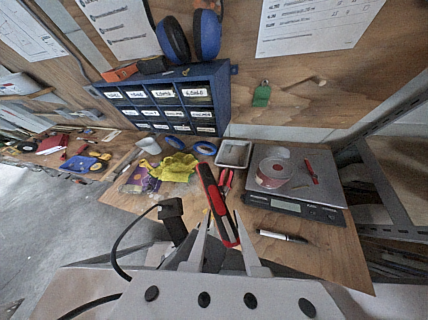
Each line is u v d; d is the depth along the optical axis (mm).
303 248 345
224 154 617
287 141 617
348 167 590
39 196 1655
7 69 650
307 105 422
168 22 265
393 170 371
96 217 1336
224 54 349
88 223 1304
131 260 1034
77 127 1083
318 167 459
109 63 466
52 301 410
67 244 1195
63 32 420
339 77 331
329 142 568
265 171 359
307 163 468
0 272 1119
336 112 419
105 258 607
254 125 590
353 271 304
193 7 282
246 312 51
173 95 353
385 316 302
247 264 87
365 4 224
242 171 540
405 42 252
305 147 576
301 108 437
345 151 595
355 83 334
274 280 63
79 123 1070
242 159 580
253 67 360
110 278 427
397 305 310
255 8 261
